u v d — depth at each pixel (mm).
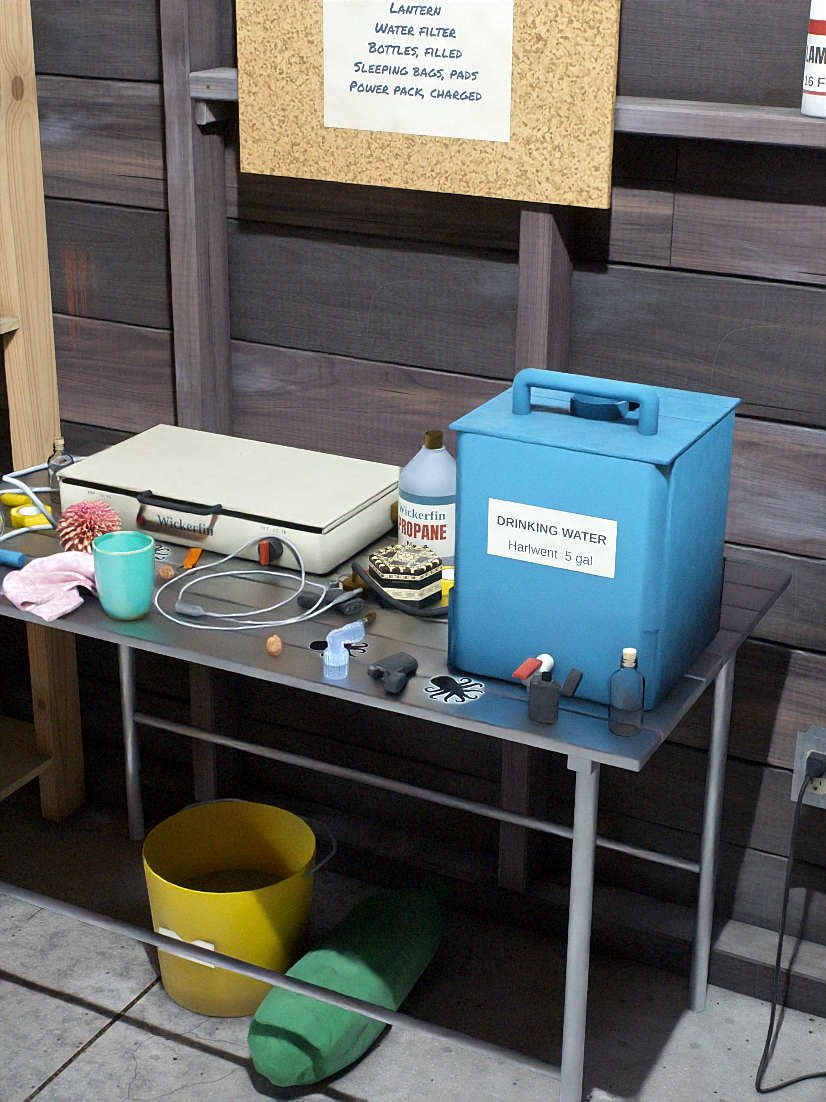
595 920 2807
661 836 2815
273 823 2789
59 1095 2487
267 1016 2475
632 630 1979
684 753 2741
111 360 3015
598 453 1925
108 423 3065
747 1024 2655
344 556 2428
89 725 3336
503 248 2597
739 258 2433
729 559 2593
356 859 3000
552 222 2446
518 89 2379
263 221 2791
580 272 2552
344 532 2415
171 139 2686
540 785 2835
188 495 2461
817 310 2405
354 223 2699
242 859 2824
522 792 2793
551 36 2333
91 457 2612
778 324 2438
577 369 2606
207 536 2456
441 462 2352
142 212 2881
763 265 2420
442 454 2357
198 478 2528
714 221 2432
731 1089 2514
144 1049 2585
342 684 2077
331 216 2714
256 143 2601
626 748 1934
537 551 2002
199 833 2792
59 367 3074
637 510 1926
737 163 2390
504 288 2618
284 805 3119
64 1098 2481
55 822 3189
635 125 2337
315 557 2380
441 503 2349
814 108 2233
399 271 2692
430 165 2479
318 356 2815
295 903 2624
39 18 2847
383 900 2747
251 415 2916
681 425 2008
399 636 2207
